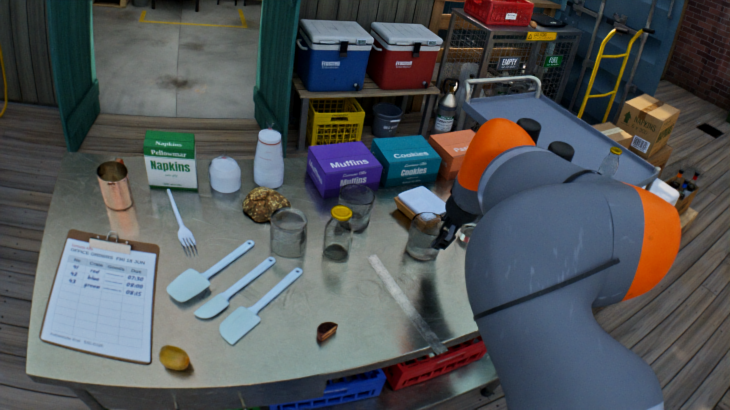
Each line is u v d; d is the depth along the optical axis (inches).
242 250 29.92
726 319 52.10
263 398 19.27
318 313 25.78
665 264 11.54
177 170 34.44
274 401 19.91
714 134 146.73
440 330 26.08
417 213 38.72
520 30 117.02
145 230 28.13
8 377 17.78
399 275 31.78
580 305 10.27
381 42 108.94
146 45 134.89
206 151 90.36
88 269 21.01
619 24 124.00
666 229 11.92
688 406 33.71
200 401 16.82
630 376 7.82
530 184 18.74
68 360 12.69
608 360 8.42
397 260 33.64
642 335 52.73
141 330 18.27
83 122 76.27
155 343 17.86
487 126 28.54
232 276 27.01
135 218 28.94
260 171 39.18
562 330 9.48
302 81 102.88
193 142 35.87
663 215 12.34
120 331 17.28
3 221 42.65
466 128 118.62
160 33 148.14
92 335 15.67
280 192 39.53
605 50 131.03
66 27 67.83
